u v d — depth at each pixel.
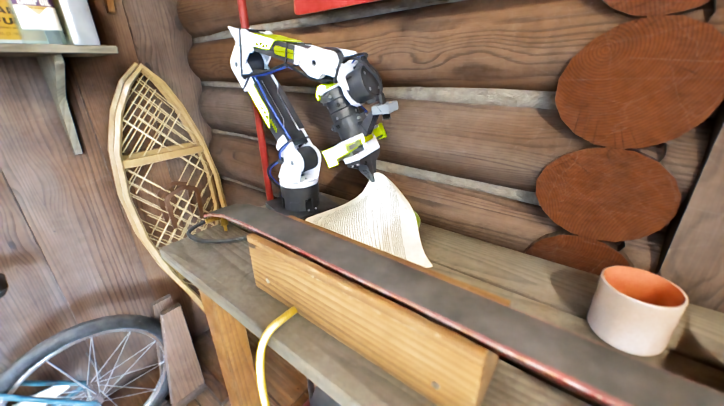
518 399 0.331
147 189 1.146
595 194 0.491
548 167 0.520
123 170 0.999
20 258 0.921
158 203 1.186
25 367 0.794
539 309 0.451
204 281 0.531
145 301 1.230
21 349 0.969
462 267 0.548
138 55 1.034
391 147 0.720
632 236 0.479
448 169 0.665
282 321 0.431
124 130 1.050
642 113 0.428
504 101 0.568
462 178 0.676
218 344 0.726
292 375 1.257
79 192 0.994
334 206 0.765
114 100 0.996
